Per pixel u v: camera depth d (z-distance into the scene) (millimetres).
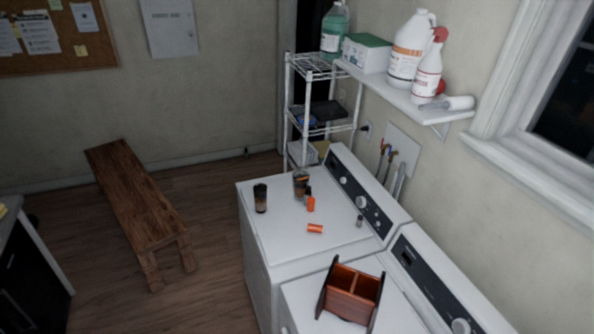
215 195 3069
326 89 5255
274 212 1607
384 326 1176
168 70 2829
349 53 1490
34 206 2861
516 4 957
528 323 1117
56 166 2942
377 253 1447
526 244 1072
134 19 2518
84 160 3007
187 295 2222
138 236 2052
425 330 1168
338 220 1578
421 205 1542
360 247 1471
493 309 1084
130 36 2574
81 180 3097
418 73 1146
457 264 1389
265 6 2823
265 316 1682
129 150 2835
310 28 6019
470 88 1164
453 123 1268
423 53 1204
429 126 1267
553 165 989
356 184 1667
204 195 3064
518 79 1020
